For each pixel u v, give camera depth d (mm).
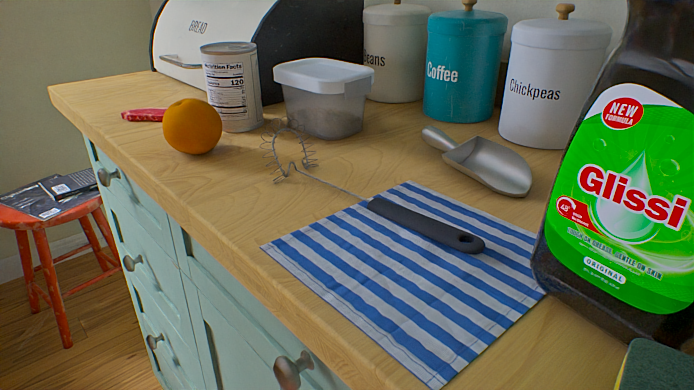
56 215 1327
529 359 276
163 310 879
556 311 313
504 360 275
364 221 417
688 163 231
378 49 714
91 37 1697
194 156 558
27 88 1622
